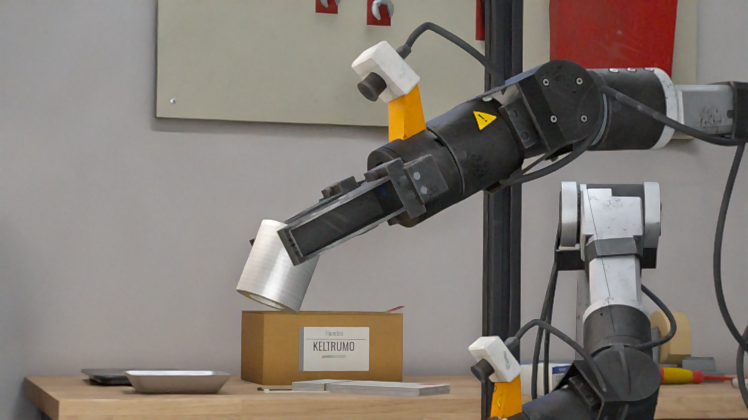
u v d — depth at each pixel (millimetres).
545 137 1120
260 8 3077
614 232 1525
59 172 2983
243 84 3062
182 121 3048
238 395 2513
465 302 3184
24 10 2977
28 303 2959
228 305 3058
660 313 3141
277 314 2782
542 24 3229
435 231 3173
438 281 3171
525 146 1124
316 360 2796
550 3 3226
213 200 3058
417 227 3163
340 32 3117
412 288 3156
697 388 2846
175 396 2472
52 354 2967
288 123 3102
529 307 3219
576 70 1148
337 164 3125
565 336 1376
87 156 2998
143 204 3022
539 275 3227
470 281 3188
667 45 3259
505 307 2189
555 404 1361
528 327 1384
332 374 2803
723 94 1209
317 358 2797
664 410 2629
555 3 3202
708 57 3345
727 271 3338
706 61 3344
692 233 3320
